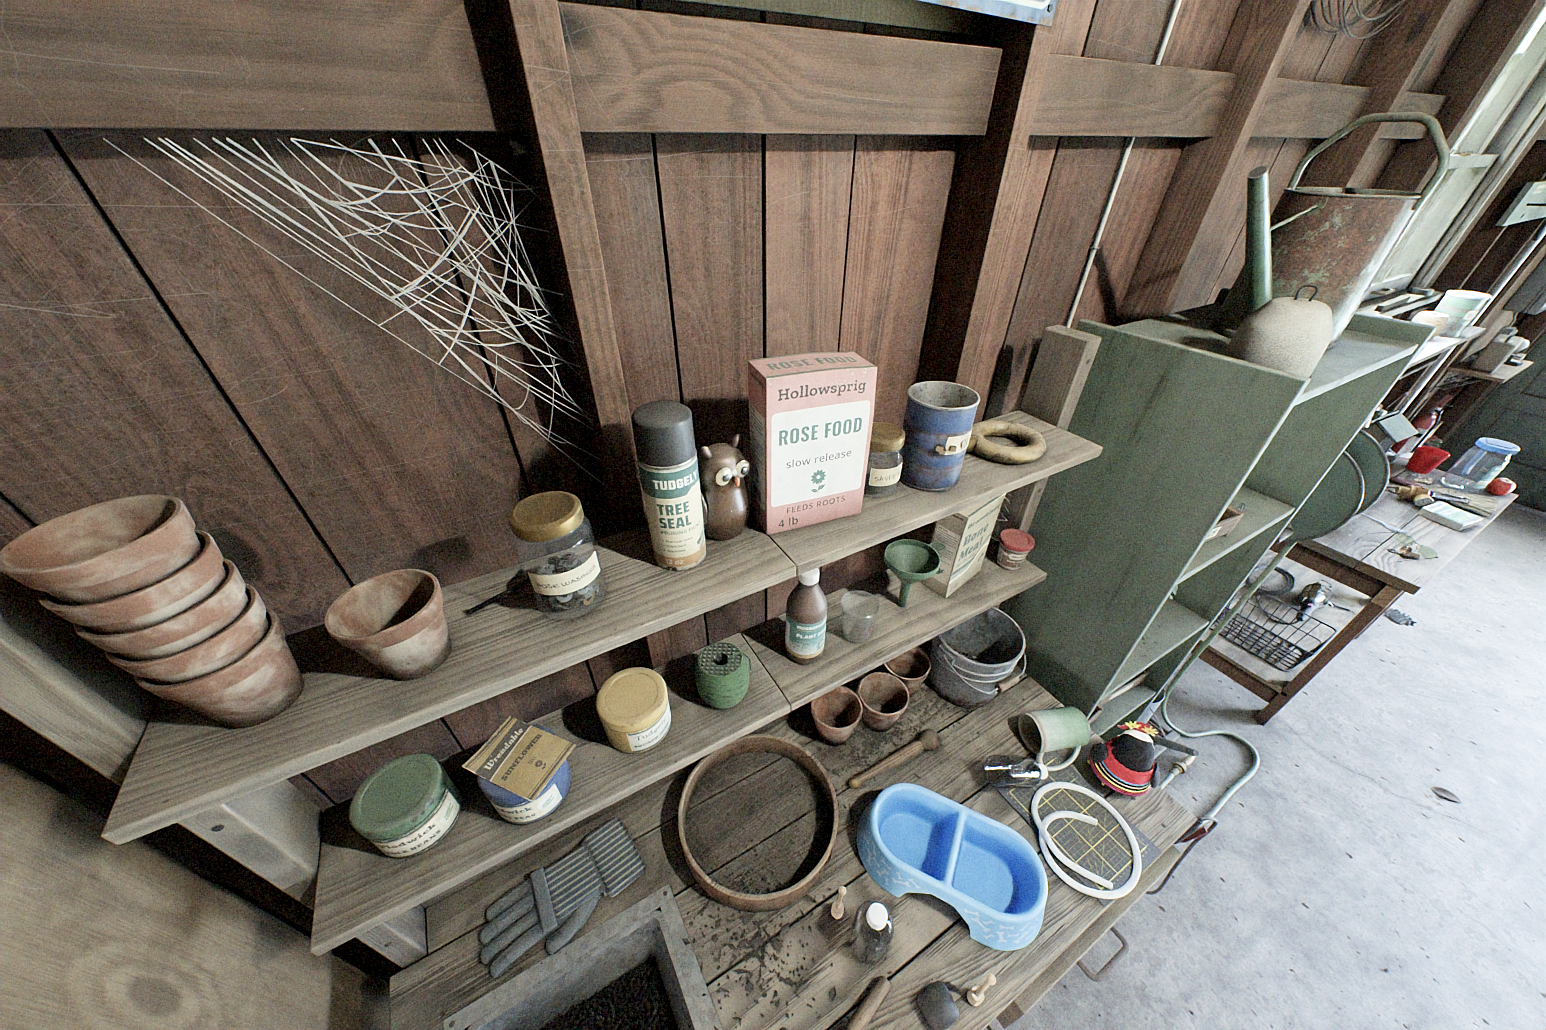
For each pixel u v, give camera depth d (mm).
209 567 406
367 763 815
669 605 599
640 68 497
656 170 594
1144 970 1508
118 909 549
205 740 463
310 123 412
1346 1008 1444
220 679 425
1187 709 2200
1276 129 1053
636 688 770
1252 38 886
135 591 372
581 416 694
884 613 1000
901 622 981
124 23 349
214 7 363
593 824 1013
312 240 481
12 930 455
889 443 723
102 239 419
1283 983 1486
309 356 523
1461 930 1587
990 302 969
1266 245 820
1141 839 990
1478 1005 1449
